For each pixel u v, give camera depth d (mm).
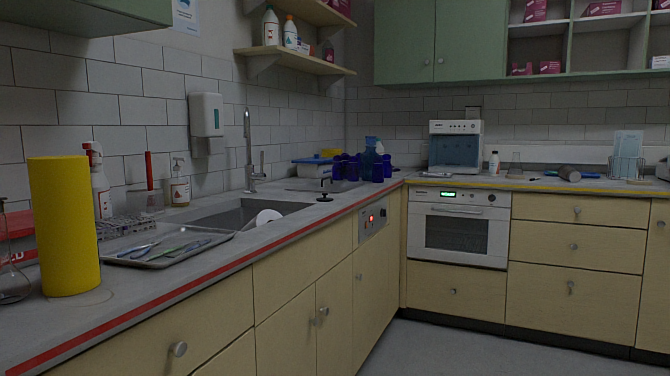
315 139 2649
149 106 1434
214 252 943
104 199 1197
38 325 597
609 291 2007
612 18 2096
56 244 683
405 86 2704
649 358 2039
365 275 1847
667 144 2319
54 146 1145
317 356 1412
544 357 2103
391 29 2521
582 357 2101
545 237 2089
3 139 1029
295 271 1231
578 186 1982
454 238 2541
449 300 2341
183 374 819
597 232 1992
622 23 2199
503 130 2656
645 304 1953
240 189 1909
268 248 1053
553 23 2190
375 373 1975
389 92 2925
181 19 1558
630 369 1995
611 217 1959
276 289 1135
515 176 2214
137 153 1399
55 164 666
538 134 2577
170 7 1073
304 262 1283
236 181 1913
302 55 1963
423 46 2458
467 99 2718
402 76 2535
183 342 779
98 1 890
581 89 2449
